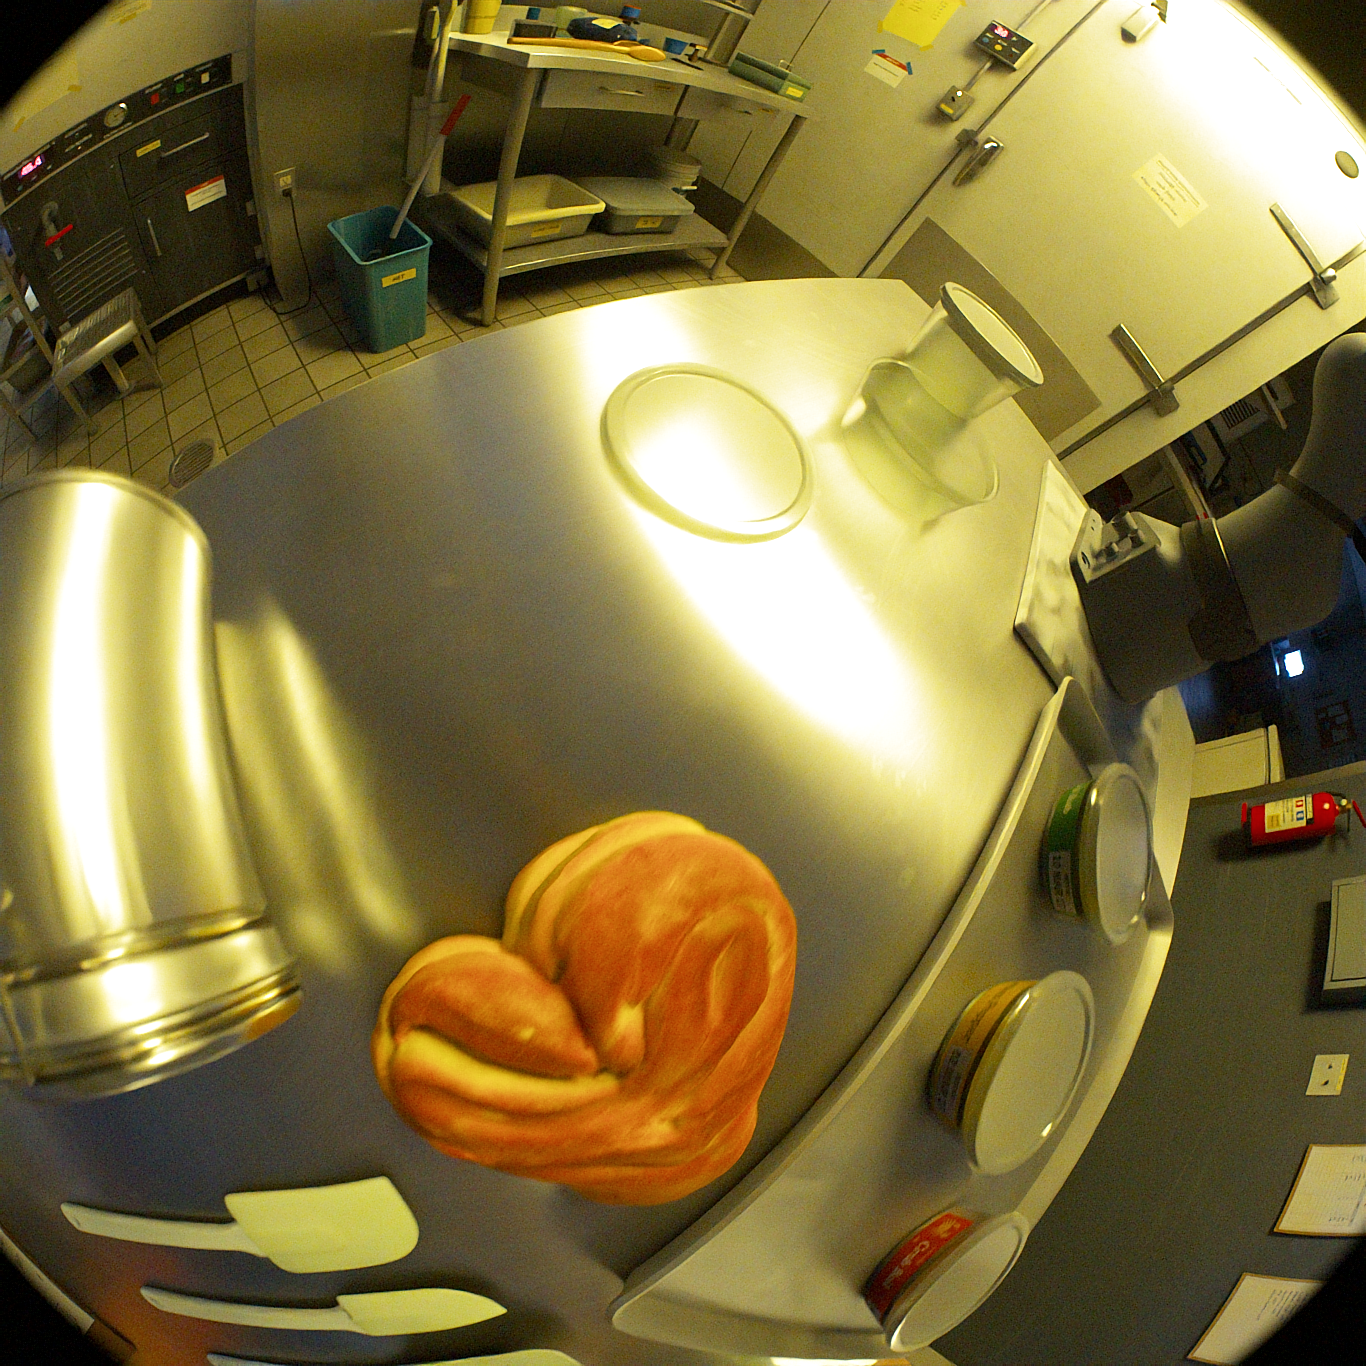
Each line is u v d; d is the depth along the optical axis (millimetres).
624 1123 108
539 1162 98
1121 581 304
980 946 216
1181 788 387
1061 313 1005
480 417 200
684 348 257
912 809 225
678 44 746
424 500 182
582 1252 115
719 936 130
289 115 445
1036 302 1044
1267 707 3126
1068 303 964
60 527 52
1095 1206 466
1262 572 187
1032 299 1047
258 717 139
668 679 198
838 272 1505
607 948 119
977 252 1065
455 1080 99
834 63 791
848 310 349
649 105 759
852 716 225
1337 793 602
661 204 1234
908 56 630
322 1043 116
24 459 547
